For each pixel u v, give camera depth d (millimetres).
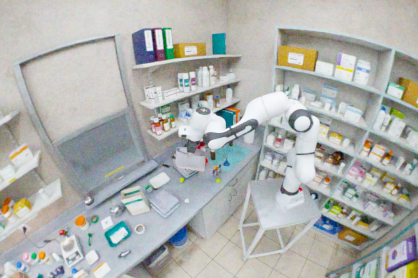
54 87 551
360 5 506
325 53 903
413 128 553
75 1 416
